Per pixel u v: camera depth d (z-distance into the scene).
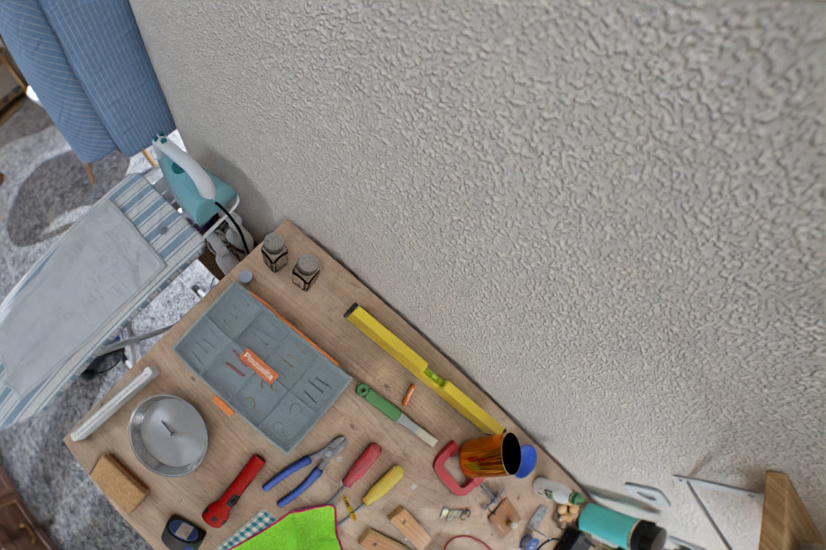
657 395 0.155
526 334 0.306
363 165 0.334
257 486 0.423
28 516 0.836
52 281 0.537
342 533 0.391
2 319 0.514
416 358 0.459
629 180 0.113
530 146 0.166
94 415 0.421
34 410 0.455
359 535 0.389
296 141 0.396
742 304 0.061
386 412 0.462
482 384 0.495
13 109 2.054
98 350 0.519
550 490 0.347
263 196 0.645
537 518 0.367
